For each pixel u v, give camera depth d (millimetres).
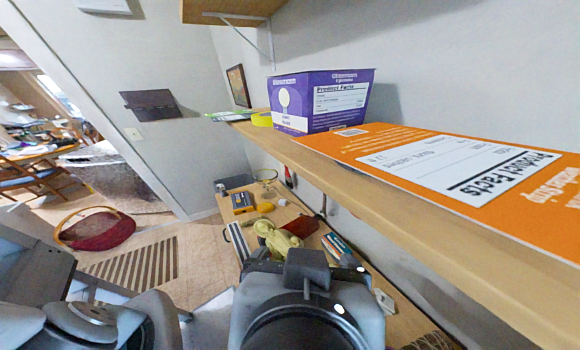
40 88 5196
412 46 228
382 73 275
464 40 188
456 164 120
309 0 336
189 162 1407
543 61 153
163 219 1839
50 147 2225
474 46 183
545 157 122
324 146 169
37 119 5293
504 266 80
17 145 2289
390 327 375
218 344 829
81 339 173
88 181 1564
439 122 237
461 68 198
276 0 374
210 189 1660
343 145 169
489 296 74
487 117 196
